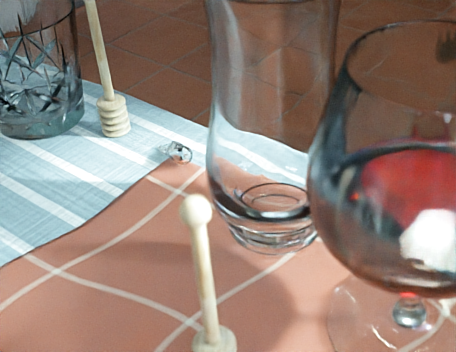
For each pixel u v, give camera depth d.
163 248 0.399
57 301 0.370
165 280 0.380
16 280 0.382
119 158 0.471
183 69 2.381
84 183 0.450
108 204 0.433
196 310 0.363
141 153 0.475
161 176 0.452
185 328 0.354
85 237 0.408
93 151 0.478
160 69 2.387
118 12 2.753
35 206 0.433
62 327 0.356
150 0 2.836
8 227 0.418
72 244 0.404
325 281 0.377
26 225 0.419
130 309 0.364
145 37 2.577
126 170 0.460
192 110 2.175
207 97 2.234
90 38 2.581
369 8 2.730
